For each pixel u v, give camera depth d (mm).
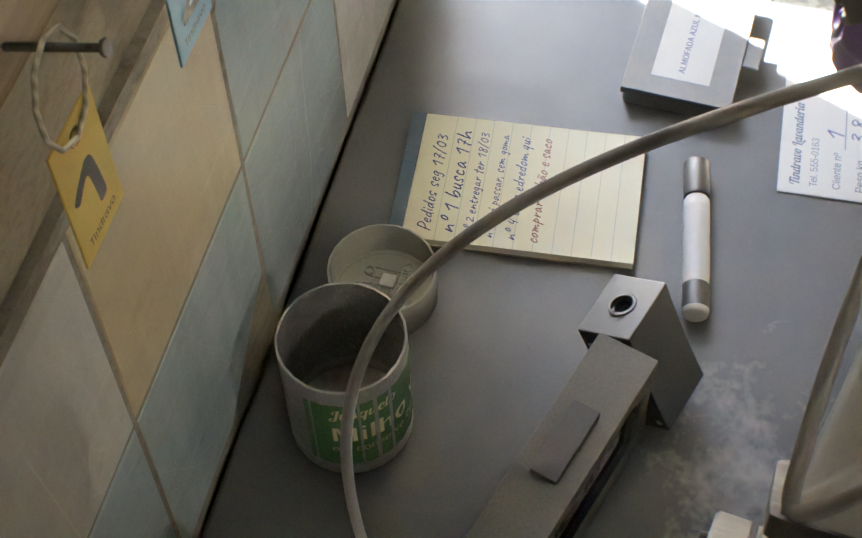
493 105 1030
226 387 838
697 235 941
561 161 991
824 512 311
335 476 870
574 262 951
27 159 549
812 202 974
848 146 999
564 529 818
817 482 326
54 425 603
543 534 753
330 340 882
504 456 874
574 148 997
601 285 942
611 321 829
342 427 499
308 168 920
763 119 1016
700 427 881
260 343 892
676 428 881
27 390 570
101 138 527
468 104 1032
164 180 676
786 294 933
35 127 551
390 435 852
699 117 360
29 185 555
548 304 935
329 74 927
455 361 913
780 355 908
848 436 324
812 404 317
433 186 982
